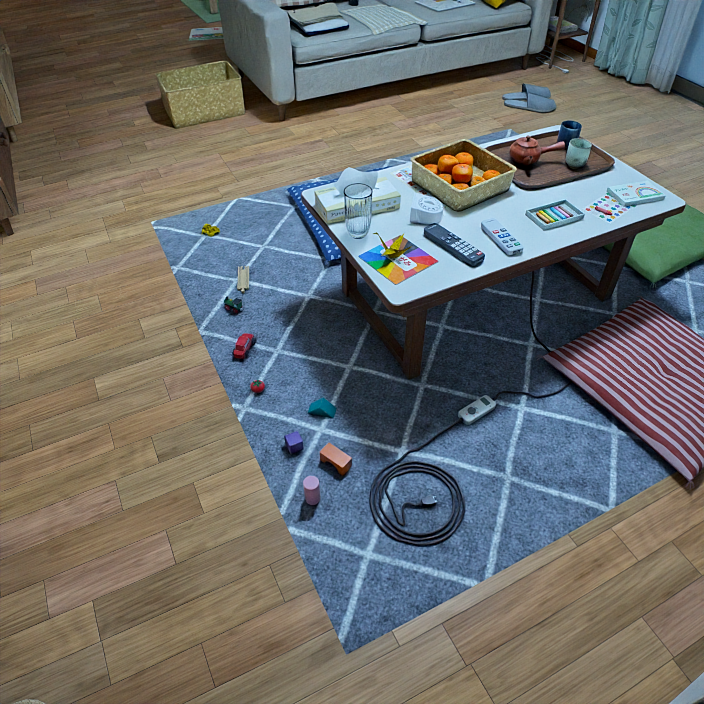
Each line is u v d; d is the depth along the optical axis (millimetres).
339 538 1477
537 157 1910
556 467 1616
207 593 1385
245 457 1654
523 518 1510
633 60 3396
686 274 2205
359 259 1605
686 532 1480
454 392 1808
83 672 1258
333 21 2933
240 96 3118
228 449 1673
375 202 1731
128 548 1463
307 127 3084
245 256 2294
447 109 3232
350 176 1727
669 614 1336
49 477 1607
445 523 1497
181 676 1255
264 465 1631
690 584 1385
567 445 1667
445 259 1603
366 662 1276
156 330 2015
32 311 2089
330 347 1945
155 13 4548
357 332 1994
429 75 3578
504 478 1594
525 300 2103
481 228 1705
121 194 2637
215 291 2148
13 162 2870
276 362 1900
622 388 1720
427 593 1377
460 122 3118
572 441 1676
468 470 1613
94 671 1260
